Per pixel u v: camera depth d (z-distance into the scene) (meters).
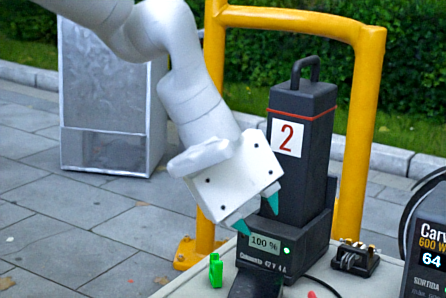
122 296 2.476
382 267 1.282
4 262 2.662
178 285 1.180
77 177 3.543
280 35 4.835
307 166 1.172
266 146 0.892
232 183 0.874
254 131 0.892
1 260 2.675
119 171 3.557
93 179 3.529
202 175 0.855
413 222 1.081
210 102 0.833
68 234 2.921
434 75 4.391
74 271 2.627
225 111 0.849
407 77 4.497
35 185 3.409
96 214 3.128
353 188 2.042
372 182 3.717
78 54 3.384
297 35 4.782
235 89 5.082
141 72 3.371
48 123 4.395
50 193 3.326
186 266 2.667
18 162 3.700
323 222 1.263
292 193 1.197
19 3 6.158
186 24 0.800
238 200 0.880
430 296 1.096
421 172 3.764
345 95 4.736
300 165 1.174
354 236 2.099
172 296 1.142
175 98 0.824
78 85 3.436
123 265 2.694
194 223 3.096
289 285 1.188
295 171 1.182
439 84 4.365
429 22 4.327
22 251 2.755
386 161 3.854
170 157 3.916
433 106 4.374
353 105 1.974
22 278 2.555
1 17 6.338
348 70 4.615
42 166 3.664
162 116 3.768
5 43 6.190
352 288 1.202
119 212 3.163
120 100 3.433
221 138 0.840
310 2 5.110
